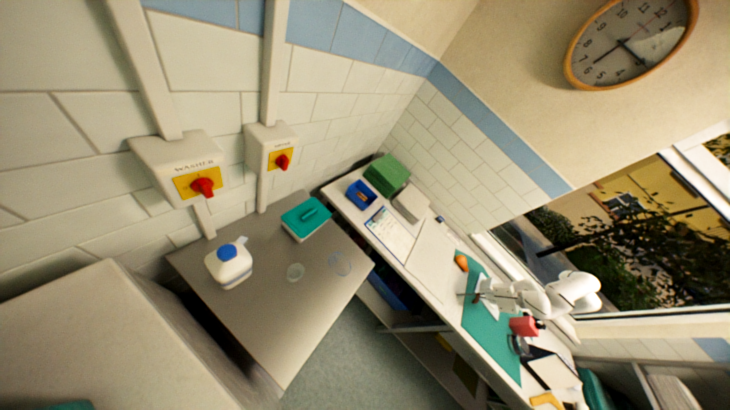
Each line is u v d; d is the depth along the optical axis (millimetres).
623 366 1165
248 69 315
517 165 968
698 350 918
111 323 267
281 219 662
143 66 207
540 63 755
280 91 396
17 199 226
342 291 702
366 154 1250
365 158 1306
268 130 407
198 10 222
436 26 667
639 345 1057
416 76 881
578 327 1281
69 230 293
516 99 847
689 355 949
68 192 258
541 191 965
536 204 1005
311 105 498
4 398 203
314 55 389
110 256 384
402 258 947
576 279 740
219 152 320
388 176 1101
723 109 585
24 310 237
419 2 504
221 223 597
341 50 432
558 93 768
